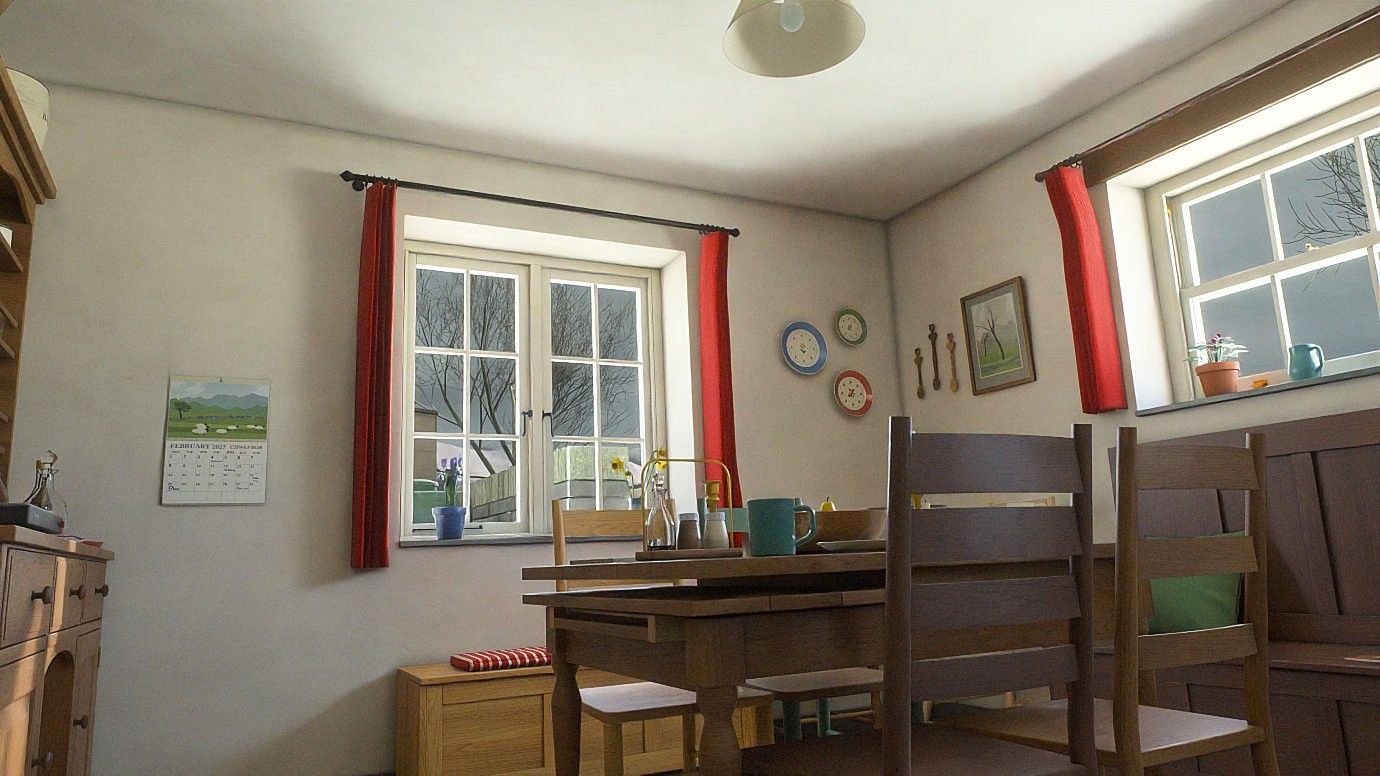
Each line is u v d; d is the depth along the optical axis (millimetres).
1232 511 2877
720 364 3811
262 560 3003
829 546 1592
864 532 1825
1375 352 2772
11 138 2427
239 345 3093
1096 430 3387
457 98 3191
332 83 3060
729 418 3803
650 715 1914
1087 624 1277
